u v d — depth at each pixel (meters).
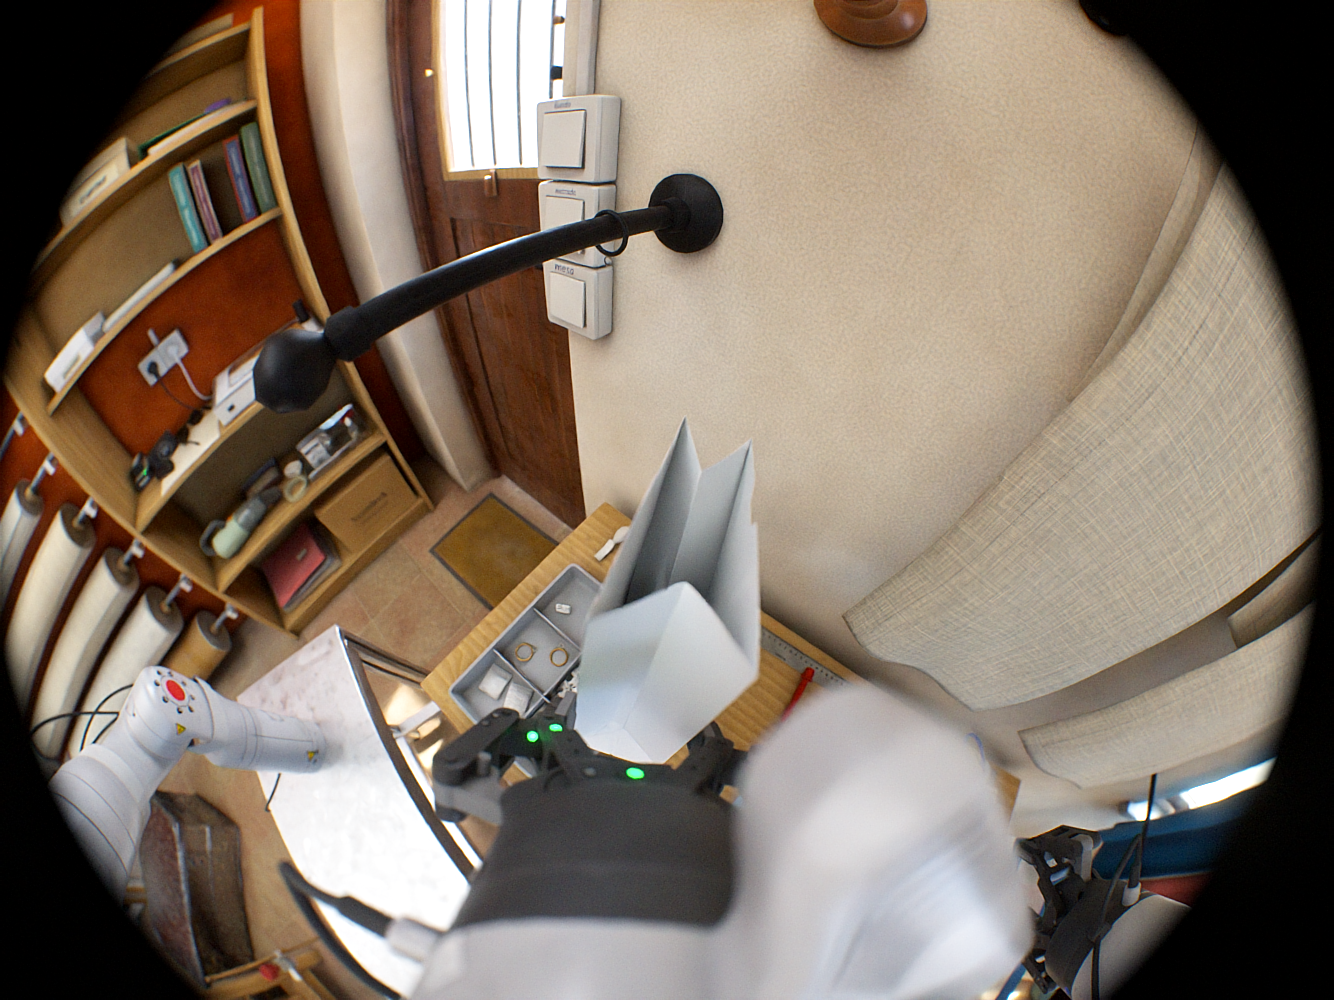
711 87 0.164
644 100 0.193
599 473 0.655
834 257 0.217
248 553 0.761
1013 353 0.171
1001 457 0.219
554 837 0.053
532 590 0.537
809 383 0.304
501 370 1.009
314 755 0.337
